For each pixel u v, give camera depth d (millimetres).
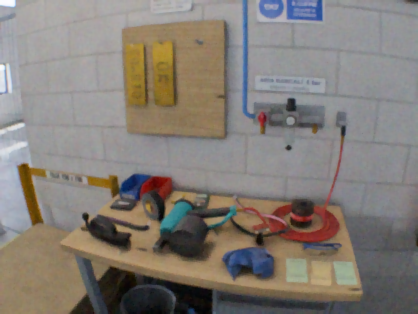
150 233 1099
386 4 982
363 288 1413
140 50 1287
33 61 1506
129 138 1483
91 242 1017
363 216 1292
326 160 1262
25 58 1517
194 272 883
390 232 1277
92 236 1057
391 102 1106
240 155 1359
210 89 1277
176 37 1241
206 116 1320
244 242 1043
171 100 1325
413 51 1009
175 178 1485
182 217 1089
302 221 1125
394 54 1040
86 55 1403
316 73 1161
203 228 982
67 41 1407
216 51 1218
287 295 796
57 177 1627
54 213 1839
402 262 1305
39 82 1537
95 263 1452
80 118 1529
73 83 1474
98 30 1343
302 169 1303
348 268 854
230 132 1337
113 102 1444
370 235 1310
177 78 1299
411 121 1101
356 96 1143
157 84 1318
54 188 1758
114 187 1461
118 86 1409
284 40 1153
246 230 1098
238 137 1335
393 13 985
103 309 1157
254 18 1155
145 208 1220
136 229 1124
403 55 1029
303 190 1332
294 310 821
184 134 1374
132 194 1359
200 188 1466
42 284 1227
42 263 1389
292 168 1314
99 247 991
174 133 1385
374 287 1394
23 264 1352
